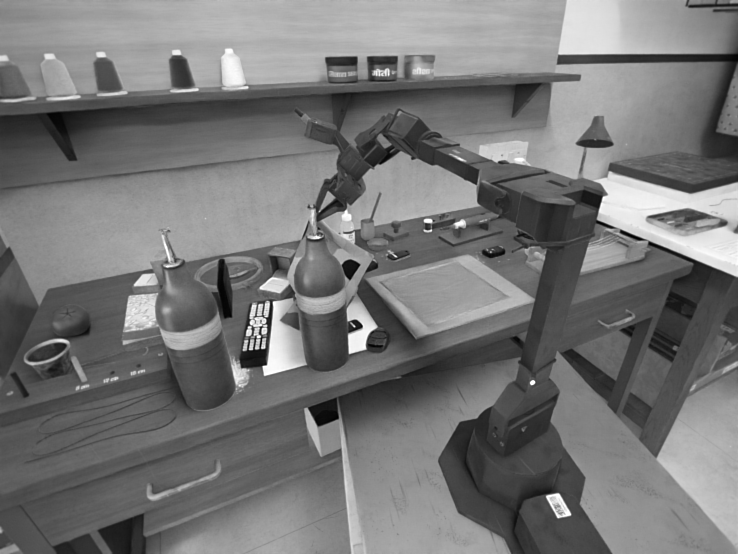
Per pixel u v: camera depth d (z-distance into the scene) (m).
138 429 0.603
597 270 1.008
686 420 1.565
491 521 0.554
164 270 0.540
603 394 1.510
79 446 0.575
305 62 0.978
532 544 0.495
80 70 0.806
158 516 1.078
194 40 0.866
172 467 0.625
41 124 0.816
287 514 1.268
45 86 0.727
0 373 0.746
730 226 1.204
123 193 0.949
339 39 0.988
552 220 0.413
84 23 0.778
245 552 1.170
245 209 1.089
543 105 1.339
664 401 1.278
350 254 0.757
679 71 1.572
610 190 1.478
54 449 0.572
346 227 1.095
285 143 1.042
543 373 0.519
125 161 0.908
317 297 0.630
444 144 0.563
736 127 1.629
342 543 1.191
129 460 0.575
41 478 0.533
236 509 1.282
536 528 0.501
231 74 0.835
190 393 0.615
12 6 0.724
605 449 0.661
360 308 0.879
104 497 0.596
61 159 0.856
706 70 1.638
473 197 1.405
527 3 1.156
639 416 1.387
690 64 1.582
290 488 1.344
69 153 0.842
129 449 0.573
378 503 0.587
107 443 0.582
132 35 0.817
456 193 1.366
